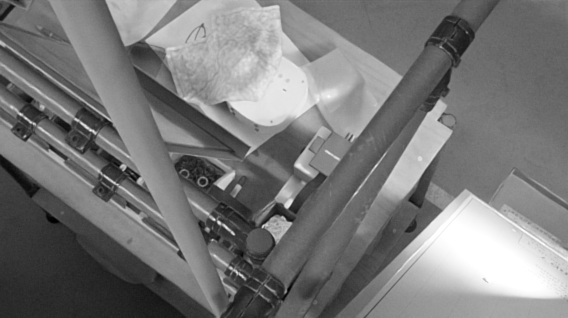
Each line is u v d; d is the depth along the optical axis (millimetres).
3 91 1394
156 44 2063
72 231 2831
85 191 1967
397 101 843
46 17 2087
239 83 1956
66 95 1112
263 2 2089
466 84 2951
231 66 1970
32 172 1982
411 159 1977
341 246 1009
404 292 1271
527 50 2981
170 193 521
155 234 1740
